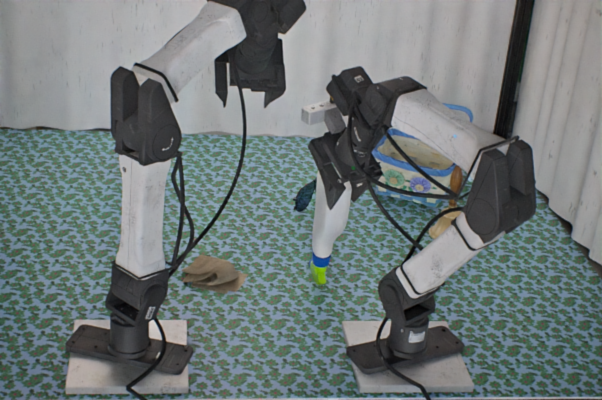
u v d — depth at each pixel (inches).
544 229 87.16
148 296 62.99
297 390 64.48
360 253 80.98
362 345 67.78
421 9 97.18
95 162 92.41
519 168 58.26
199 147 97.14
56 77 96.38
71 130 98.42
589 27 83.81
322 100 100.09
